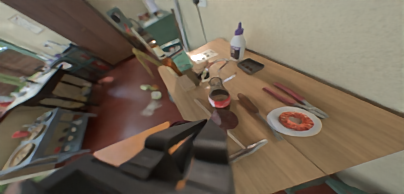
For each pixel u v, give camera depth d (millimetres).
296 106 271
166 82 519
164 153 58
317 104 263
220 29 548
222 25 512
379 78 209
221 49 518
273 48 362
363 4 170
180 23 732
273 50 368
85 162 62
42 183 51
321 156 213
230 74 411
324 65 272
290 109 258
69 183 54
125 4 2092
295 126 227
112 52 2440
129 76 2252
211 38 704
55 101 1850
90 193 61
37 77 1907
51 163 1298
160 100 1517
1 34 1867
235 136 271
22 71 6695
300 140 237
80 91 2375
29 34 1987
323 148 218
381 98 225
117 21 393
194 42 1088
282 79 329
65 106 1927
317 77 306
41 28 1970
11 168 1001
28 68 6713
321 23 225
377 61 197
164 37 1192
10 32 1884
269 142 253
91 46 2188
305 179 203
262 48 402
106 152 427
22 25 1858
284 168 221
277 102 297
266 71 364
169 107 1385
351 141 211
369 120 218
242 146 254
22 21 1820
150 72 1864
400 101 206
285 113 248
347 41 211
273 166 228
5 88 5843
